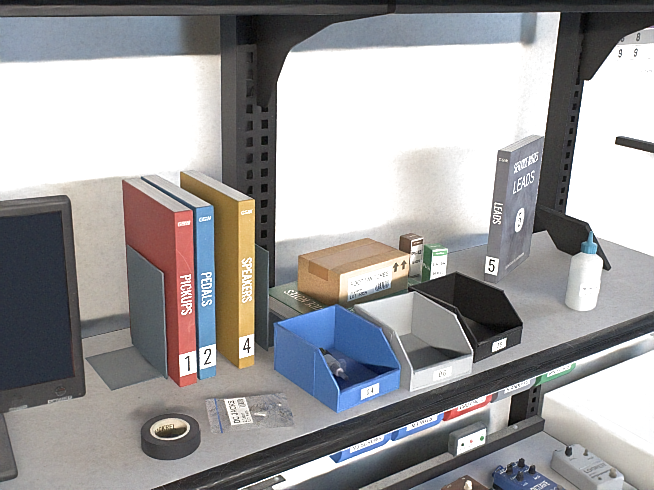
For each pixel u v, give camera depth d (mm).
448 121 1609
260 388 1013
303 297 1232
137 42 1194
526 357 1118
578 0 1078
